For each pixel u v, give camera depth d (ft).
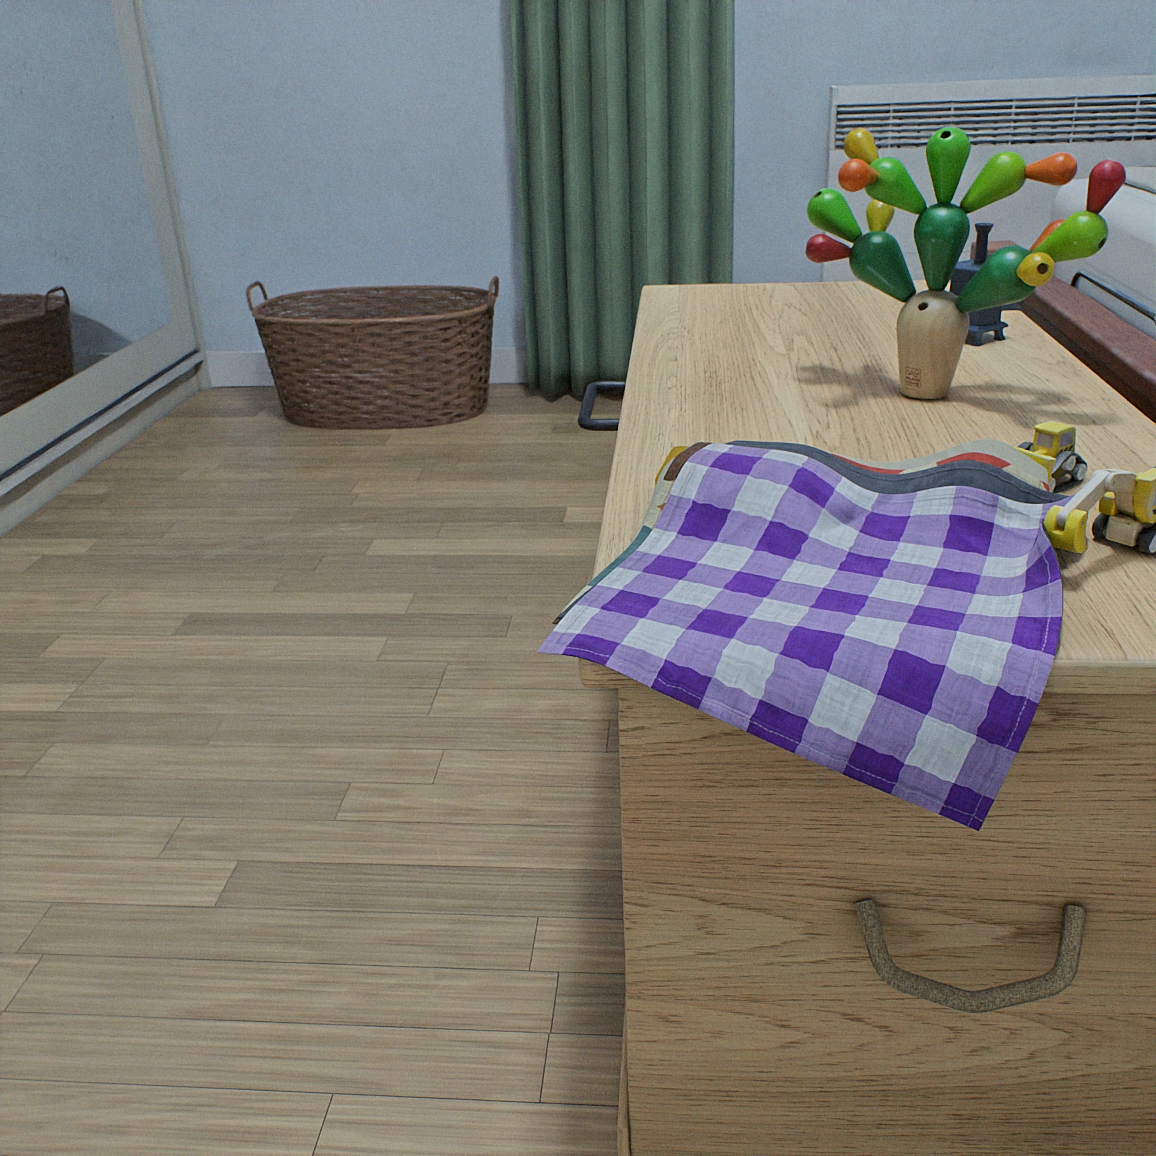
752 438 2.965
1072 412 3.063
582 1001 3.264
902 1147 2.476
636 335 4.035
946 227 3.013
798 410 3.167
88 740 4.604
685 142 7.742
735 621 2.016
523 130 7.910
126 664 5.166
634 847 2.182
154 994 3.348
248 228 8.819
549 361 8.405
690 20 7.349
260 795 4.222
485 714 4.672
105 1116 2.969
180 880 3.805
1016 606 2.007
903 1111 2.429
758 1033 2.365
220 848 3.950
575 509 6.661
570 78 7.577
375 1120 2.928
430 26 8.093
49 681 5.051
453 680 4.930
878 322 4.068
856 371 3.503
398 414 8.132
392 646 5.228
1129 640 1.936
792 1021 2.343
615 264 8.113
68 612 5.671
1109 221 4.463
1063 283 4.627
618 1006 3.242
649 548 2.317
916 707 1.880
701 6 7.399
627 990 2.345
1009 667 1.881
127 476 7.468
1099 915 2.161
